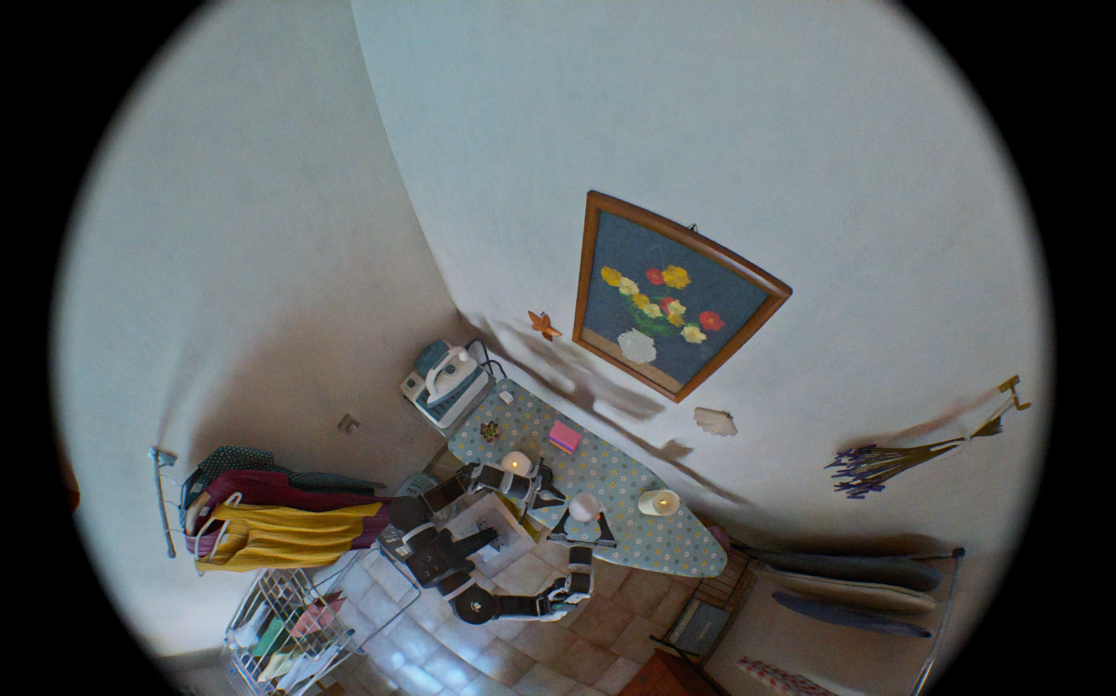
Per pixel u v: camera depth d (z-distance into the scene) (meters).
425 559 0.527
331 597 0.731
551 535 0.596
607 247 0.451
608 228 0.418
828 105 0.106
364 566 1.382
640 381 0.697
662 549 0.811
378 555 1.439
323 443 0.854
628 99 0.237
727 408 0.576
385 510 1.111
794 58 0.092
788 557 0.738
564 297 0.658
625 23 0.152
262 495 0.466
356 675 0.869
